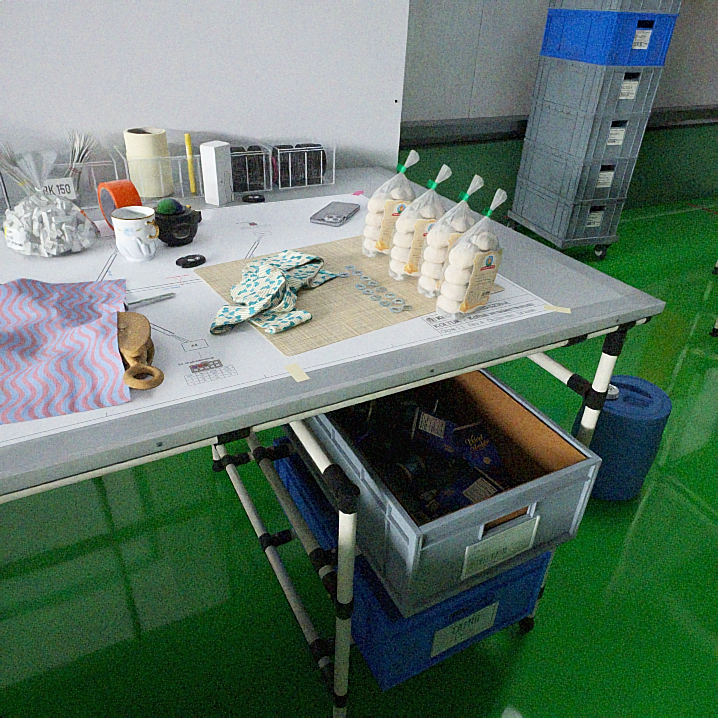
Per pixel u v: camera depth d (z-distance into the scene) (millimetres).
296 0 1487
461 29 3394
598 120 3156
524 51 3665
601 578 1632
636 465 1795
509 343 885
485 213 895
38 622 1451
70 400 715
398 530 937
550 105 3436
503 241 1269
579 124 3239
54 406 704
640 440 1747
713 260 3788
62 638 1418
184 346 838
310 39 1549
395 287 1037
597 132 3200
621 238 4084
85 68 1347
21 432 663
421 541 896
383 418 1380
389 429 1359
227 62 1481
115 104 1409
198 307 943
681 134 4556
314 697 1323
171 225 1134
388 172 1737
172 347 834
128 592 1533
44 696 1302
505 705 1326
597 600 1571
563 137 3377
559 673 1395
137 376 755
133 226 1043
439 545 943
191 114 1500
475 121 3604
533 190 3711
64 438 658
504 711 1315
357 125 1729
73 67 1335
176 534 1702
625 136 3272
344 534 925
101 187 1190
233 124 1561
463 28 3397
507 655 1428
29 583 1544
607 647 1457
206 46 1441
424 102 3508
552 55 3364
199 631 1448
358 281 1052
